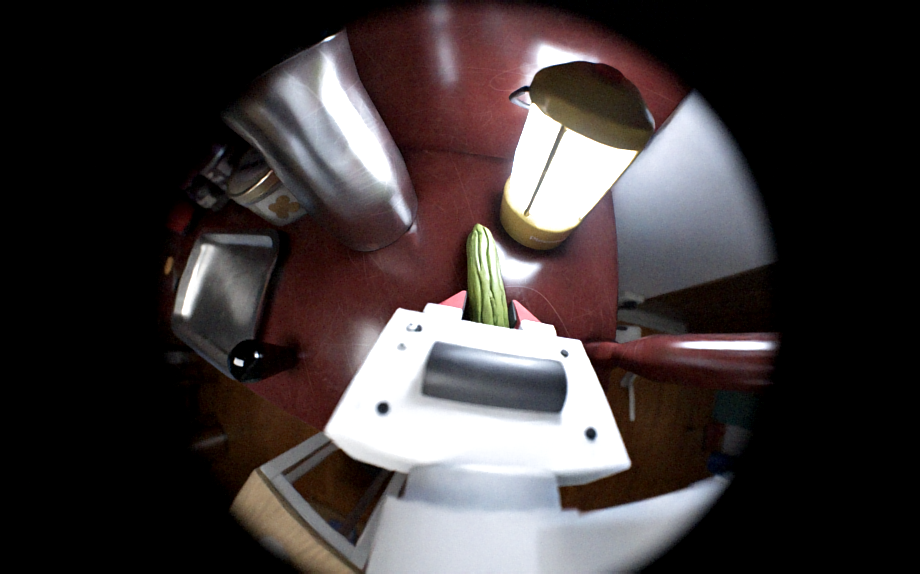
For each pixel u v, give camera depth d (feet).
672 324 3.429
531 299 0.686
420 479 0.167
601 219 0.748
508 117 0.588
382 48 0.353
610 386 3.248
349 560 0.677
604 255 0.717
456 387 0.248
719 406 2.854
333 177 0.367
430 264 0.711
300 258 0.728
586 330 0.665
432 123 0.668
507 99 0.514
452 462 0.186
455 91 0.513
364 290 0.697
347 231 0.557
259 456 2.918
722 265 0.949
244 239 0.719
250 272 0.720
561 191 0.414
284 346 0.659
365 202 0.481
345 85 0.233
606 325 0.667
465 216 0.746
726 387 0.173
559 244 0.683
